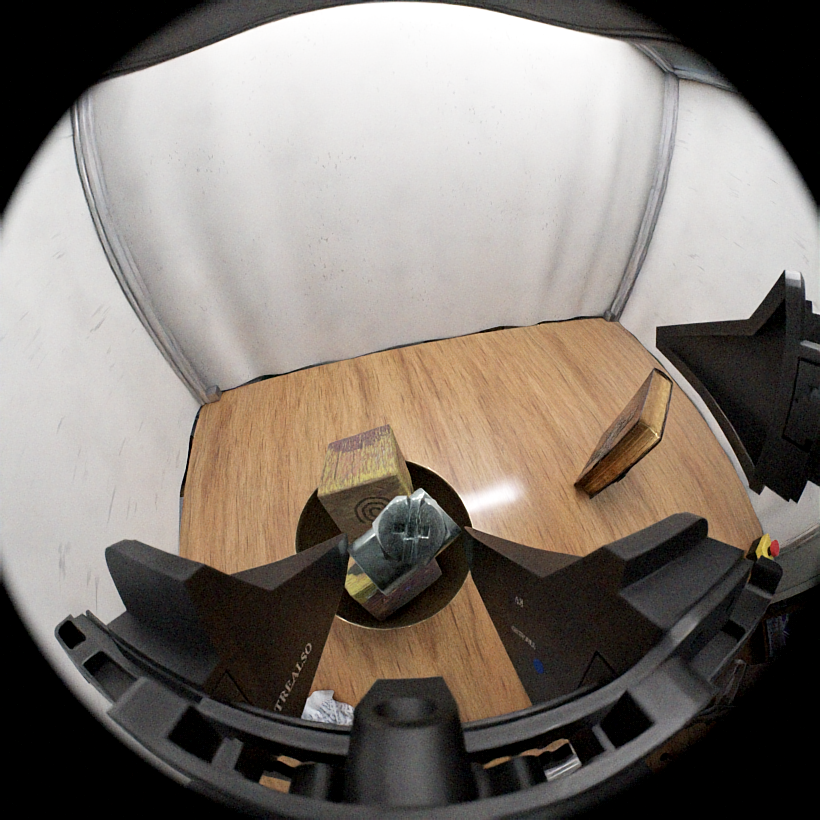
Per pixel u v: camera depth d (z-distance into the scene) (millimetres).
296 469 429
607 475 327
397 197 373
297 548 219
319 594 64
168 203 237
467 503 387
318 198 335
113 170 129
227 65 104
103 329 232
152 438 338
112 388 250
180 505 1095
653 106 183
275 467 430
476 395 522
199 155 206
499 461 430
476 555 82
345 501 190
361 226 394
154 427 349
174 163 195
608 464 319
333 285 461
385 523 75
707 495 321
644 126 242
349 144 280
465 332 639
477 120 279
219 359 492
